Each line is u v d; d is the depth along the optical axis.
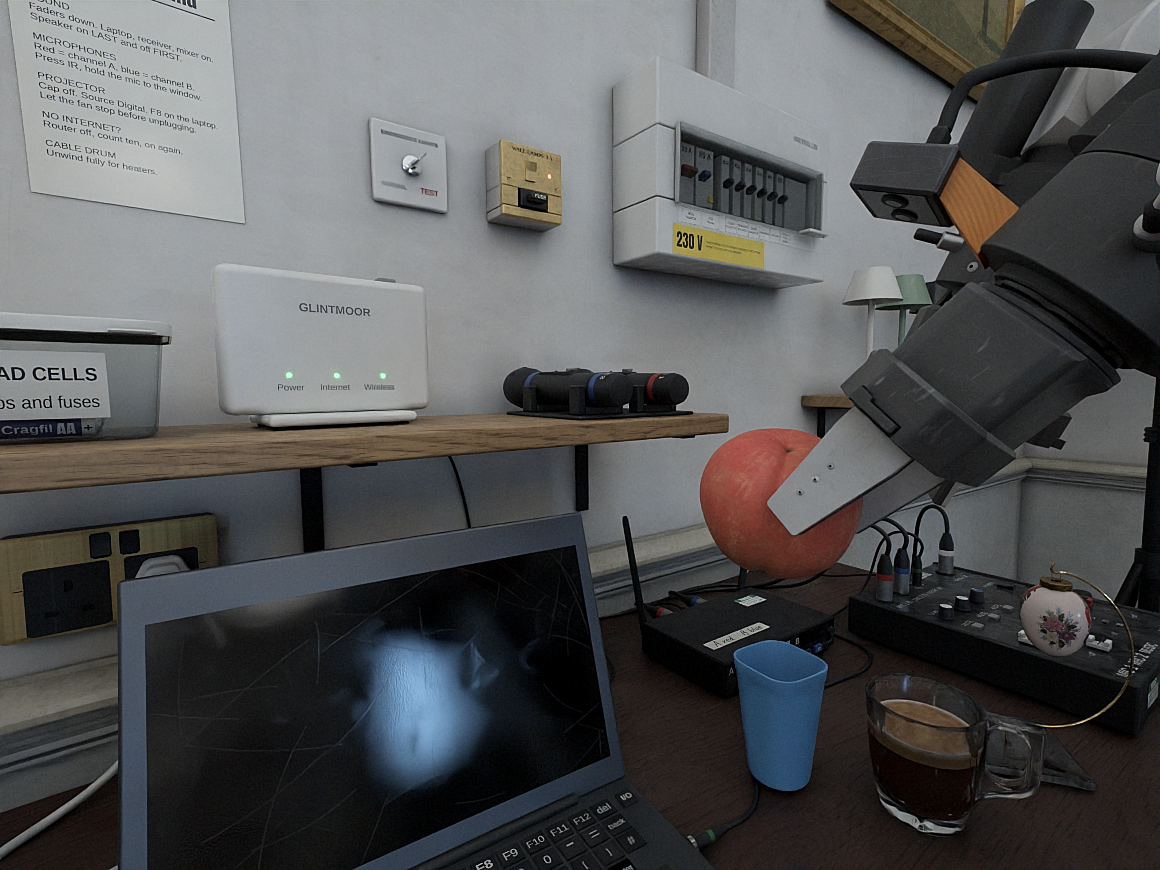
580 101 0.791
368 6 0.624
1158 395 1.378
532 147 0.751
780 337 1.091
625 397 0.560
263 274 0.455
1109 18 1.681
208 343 0.558
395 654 0.403
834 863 0.404
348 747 0.376
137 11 0.514
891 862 0.406
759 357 1.058
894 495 0.313
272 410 0.466
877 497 0.319
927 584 0.809
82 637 0.519
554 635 0.466
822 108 1.119
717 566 1.026
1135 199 0.201
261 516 0.594
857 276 1.080
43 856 0.422
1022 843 0.424
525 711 0.439
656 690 0.625
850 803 0.460
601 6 0.801
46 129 0.485
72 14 0.490
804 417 1.155
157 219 0.530
